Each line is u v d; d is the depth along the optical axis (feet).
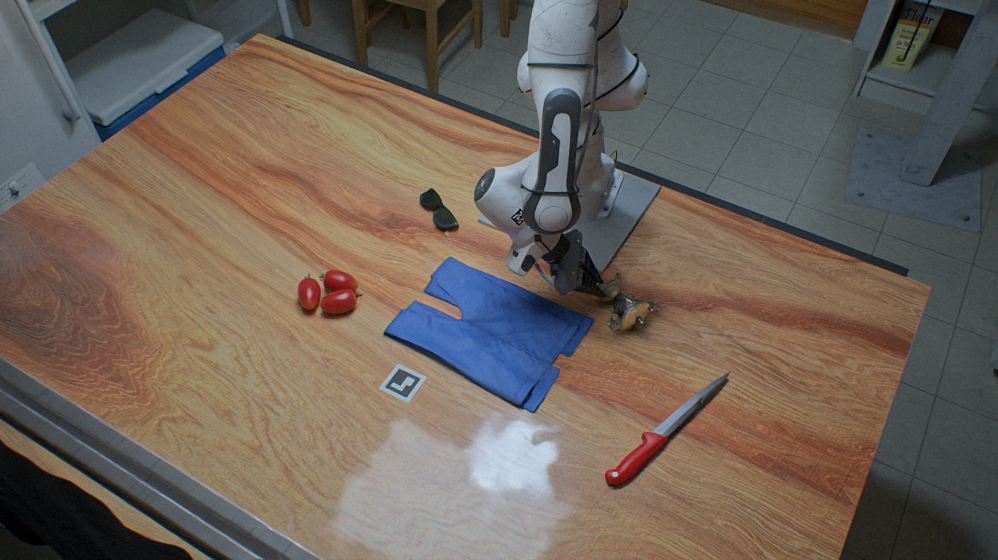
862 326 5.397
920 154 9.656
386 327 5.384
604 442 4.830
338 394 5.045
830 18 12.414
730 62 11.680
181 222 6.011
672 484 4.657
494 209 4.827
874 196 9.823
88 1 9.738
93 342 5.301
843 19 12.395
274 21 12.342
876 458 7.597
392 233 5.943
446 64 11.642
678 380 5.117
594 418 4.937
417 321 5.377
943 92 9.048
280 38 7.582
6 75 6.523
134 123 6.753
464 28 12.238
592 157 5.589
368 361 5.206
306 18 12.163
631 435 4.861
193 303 5.513
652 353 5.251
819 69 11.568
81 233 5.935
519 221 4.882
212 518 2.300
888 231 9.501
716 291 5.590
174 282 5.634
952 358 8.335
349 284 5.480
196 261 5.761
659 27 12.262
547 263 5.202
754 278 5.668
